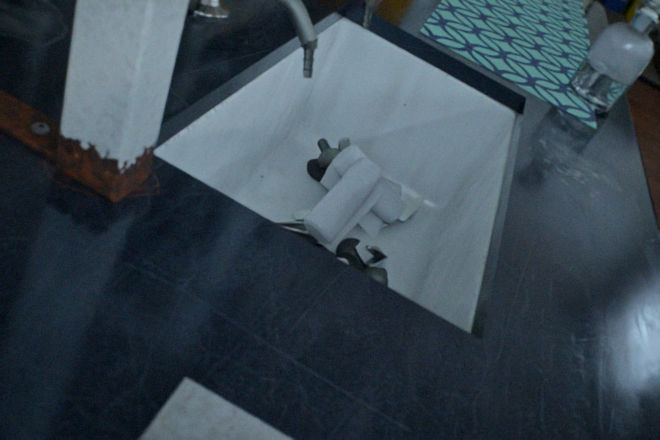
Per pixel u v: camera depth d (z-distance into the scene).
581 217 0.595
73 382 0.266
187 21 0.576
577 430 0.369
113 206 0.356
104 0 0.301
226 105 0.545
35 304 0.287
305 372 0.321
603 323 0.469
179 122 0.466
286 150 0.860
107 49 0.313
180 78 0.493
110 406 0.265
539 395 0.379
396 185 0.840
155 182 0.387
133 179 0.368
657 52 5.847
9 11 0.468
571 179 0.656
